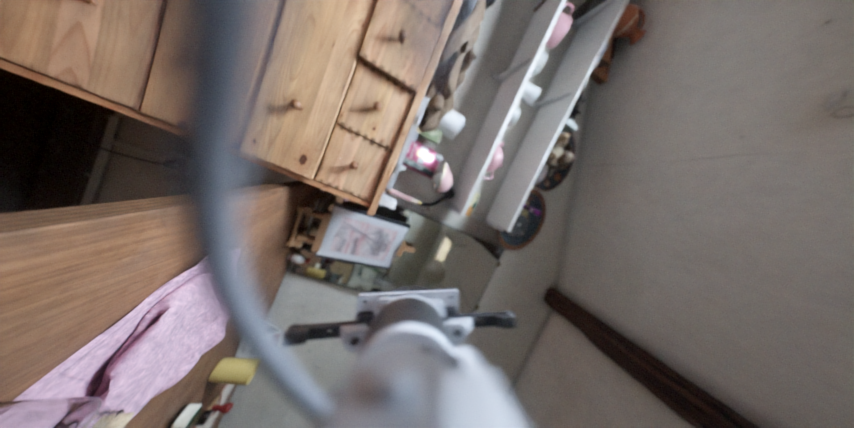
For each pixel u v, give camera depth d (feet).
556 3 2.894
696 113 2.810
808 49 2.208
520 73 3.067
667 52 3.067
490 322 0.564
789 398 2.385
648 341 3.398
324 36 1.794
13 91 2.234
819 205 2.157
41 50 1.520
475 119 3.655
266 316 3.360
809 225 2.199
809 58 2.201
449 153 3.663
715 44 2.686
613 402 3.691
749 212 2.475
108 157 2.629
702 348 2.872
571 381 4.304
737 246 2.557
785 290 2.326
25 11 1.482
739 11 2.549
